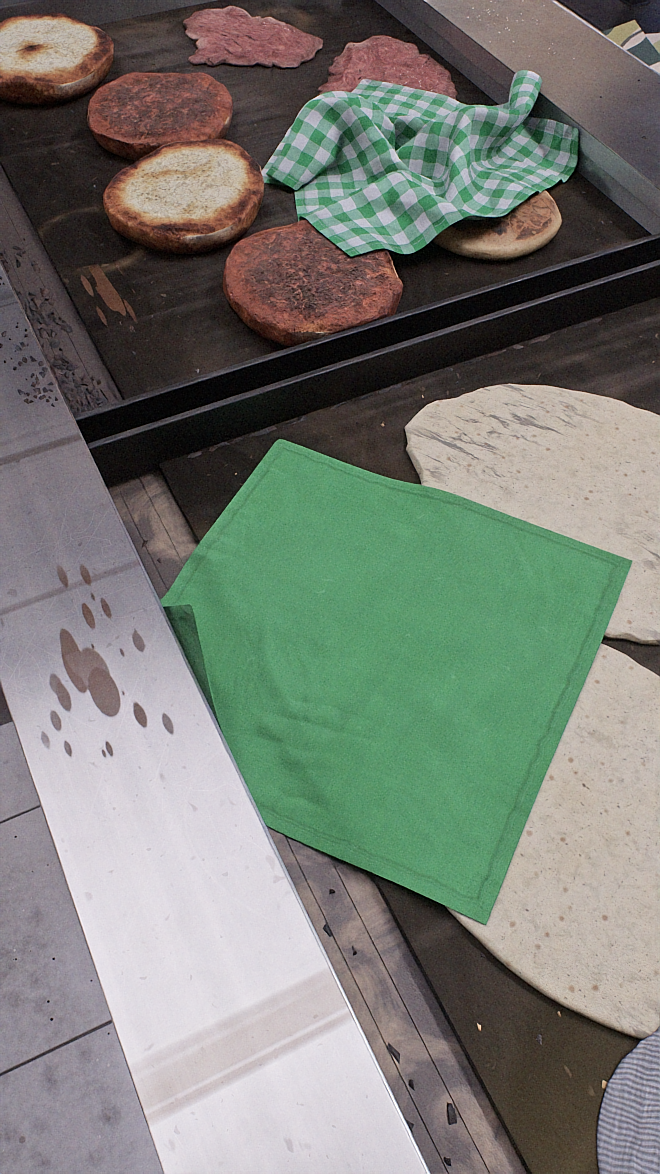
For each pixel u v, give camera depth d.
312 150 0.717
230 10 0.905
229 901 0.372
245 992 0.352
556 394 0.587
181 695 0.427
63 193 0.726
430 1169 0.354
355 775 0.437
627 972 0.384
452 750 0.442
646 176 0.680
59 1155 1.118
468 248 0.668
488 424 0.572
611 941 0.392
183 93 0.765
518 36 0.809
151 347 0.620
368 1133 0.325
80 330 0.641
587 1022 0.378
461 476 0.544
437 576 0.508
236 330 0.630
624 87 0.757
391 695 0.460
